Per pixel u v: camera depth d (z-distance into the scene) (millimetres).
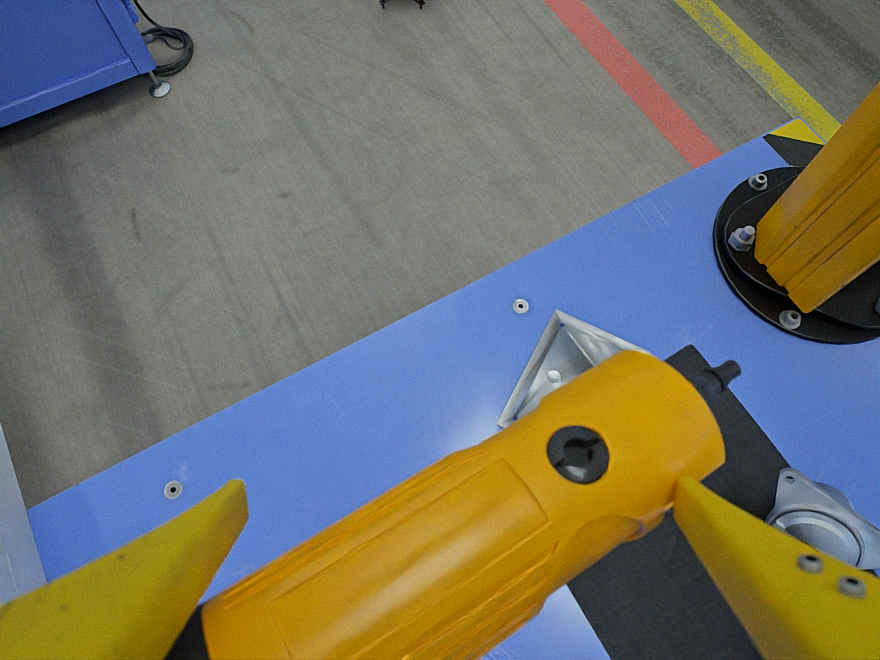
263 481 476
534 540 119
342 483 476
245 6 1833
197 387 1366
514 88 1708
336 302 1448
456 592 113
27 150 1623
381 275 1476
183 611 102
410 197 1565
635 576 448
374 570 114
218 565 118
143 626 90
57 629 83
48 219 1538
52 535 461
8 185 1579
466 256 1497
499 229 1527
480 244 1510
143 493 473
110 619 86
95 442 1317
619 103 1687
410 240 1515
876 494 473
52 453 1308
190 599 105
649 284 544
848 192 423
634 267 551
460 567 115
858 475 478
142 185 1579
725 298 539
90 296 1454
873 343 522
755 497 470
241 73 1729
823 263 473
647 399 135
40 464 1299
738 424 493
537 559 120
